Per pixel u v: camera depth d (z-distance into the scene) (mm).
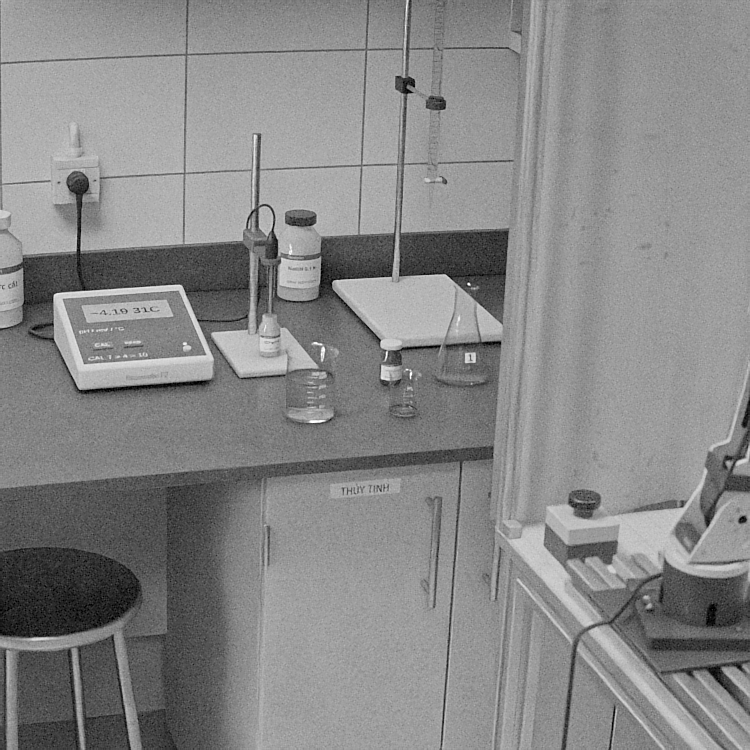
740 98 2295
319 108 3177
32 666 3489
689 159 2315
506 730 2521
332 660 2827
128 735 2937
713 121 2305
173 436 2678
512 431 2368
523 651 2486
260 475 2607
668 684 2062
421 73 3198
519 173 2265
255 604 2795
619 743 3045
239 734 2977
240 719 2960
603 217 2314
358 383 2882
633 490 2490
